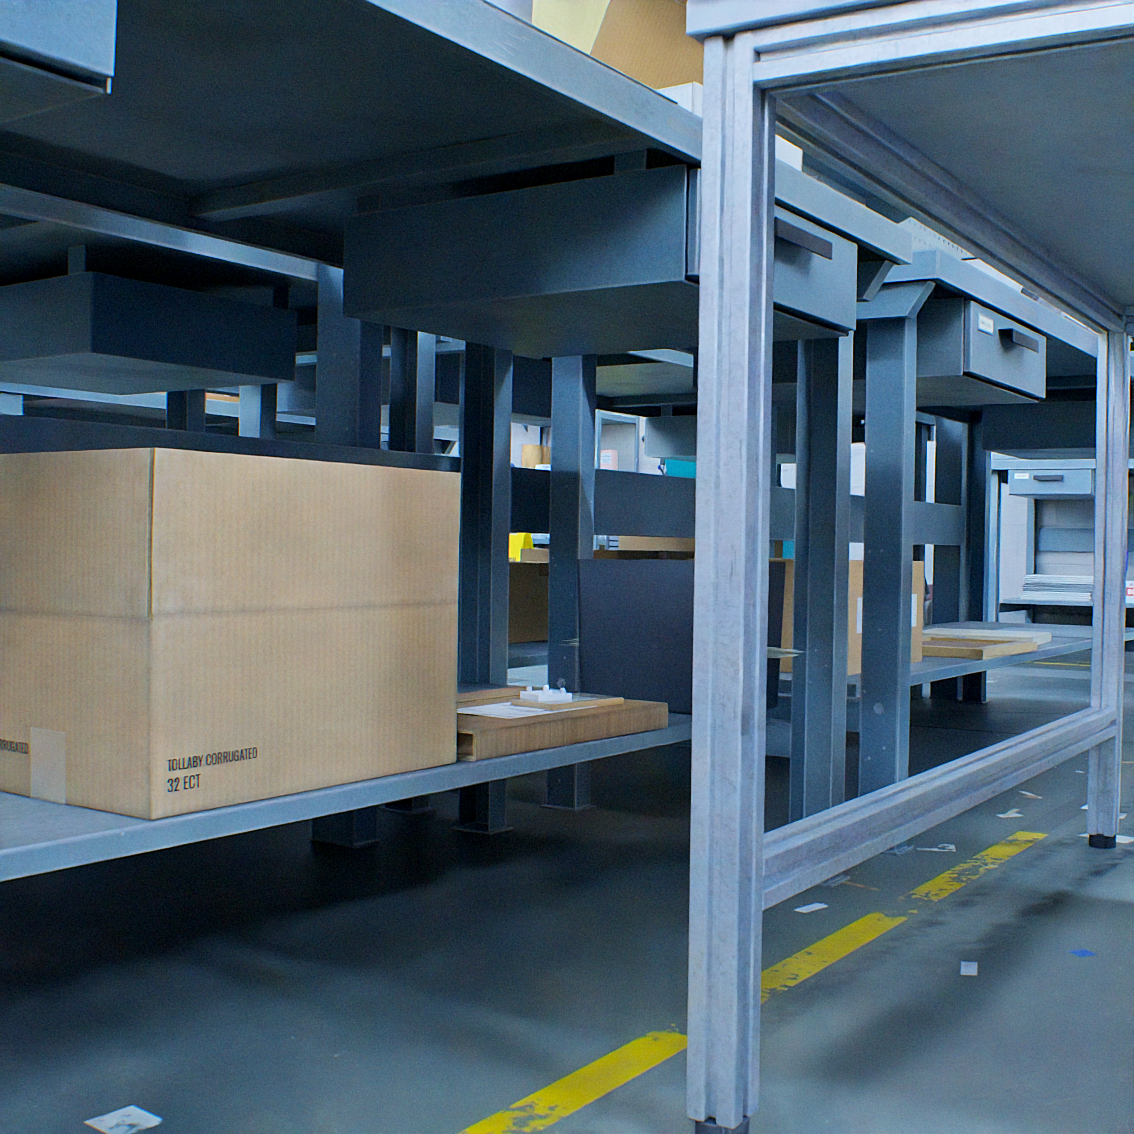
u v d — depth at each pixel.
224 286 2.321
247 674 1.110
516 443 8.803
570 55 1.193
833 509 1.894
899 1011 1.345
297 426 5.158
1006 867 1.977
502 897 1.760
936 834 2.207
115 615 1.046
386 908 1.690
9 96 0.820
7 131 1.422
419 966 1.459
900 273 1.997
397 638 1.267
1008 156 1.311
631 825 2.241
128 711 1.039
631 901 1.755
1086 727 1.928
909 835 1.318
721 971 1.015
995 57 0.935
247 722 1.111
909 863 1.997
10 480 1.111
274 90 1.300
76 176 1.580
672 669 1.787
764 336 1.024
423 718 1.301
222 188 1.669
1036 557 7.085
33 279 2.254
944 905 1.759
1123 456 2.094
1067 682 4.872
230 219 1.720
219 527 1.081
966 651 2.674
